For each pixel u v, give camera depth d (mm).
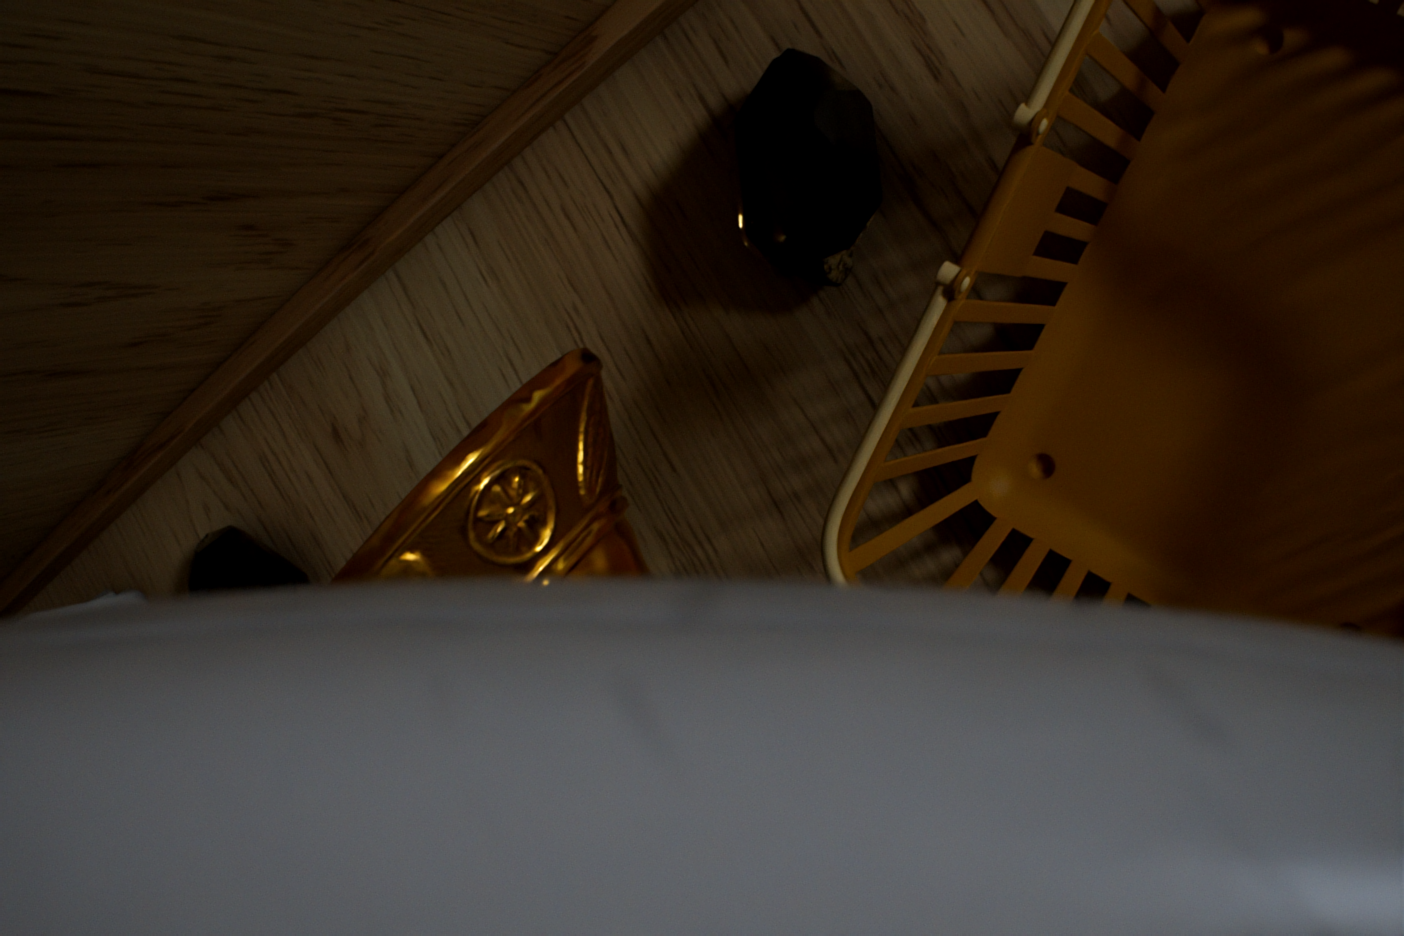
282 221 319
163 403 390
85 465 400
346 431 389
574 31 312
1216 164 267
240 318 363
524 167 344
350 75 270
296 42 246
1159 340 279
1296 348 267
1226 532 280
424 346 370
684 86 320
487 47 294
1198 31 255
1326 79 254
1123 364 283
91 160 242
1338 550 270
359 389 384
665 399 339
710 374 332
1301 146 258
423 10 262
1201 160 268
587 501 185
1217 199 268
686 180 325
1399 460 261
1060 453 293
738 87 314
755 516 334
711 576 343
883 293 308
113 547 448
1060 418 292
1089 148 281
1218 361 274
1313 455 269
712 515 339
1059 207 286
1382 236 255
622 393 344
